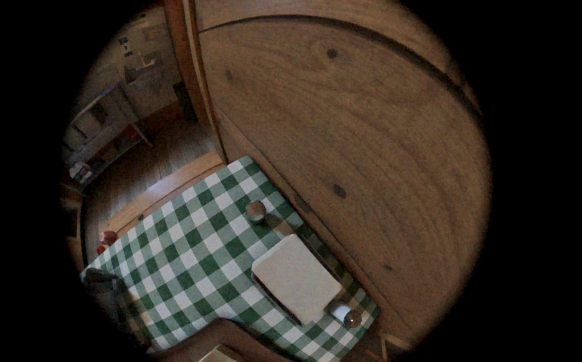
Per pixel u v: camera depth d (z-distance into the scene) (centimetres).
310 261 19.8
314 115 13.1
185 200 27.7
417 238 8.1
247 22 9.3
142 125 104.6
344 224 19.2
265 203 30.9
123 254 16.0
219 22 11.9
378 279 16.9
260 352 12.2
